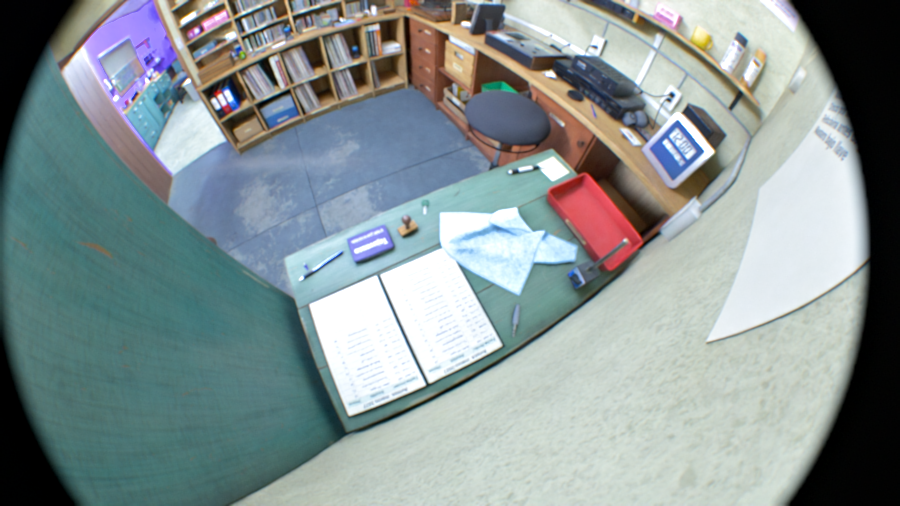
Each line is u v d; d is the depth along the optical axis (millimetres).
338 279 647
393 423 448
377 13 1607
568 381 179
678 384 69
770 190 97
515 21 1376
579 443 86
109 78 1103
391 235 705
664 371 88
